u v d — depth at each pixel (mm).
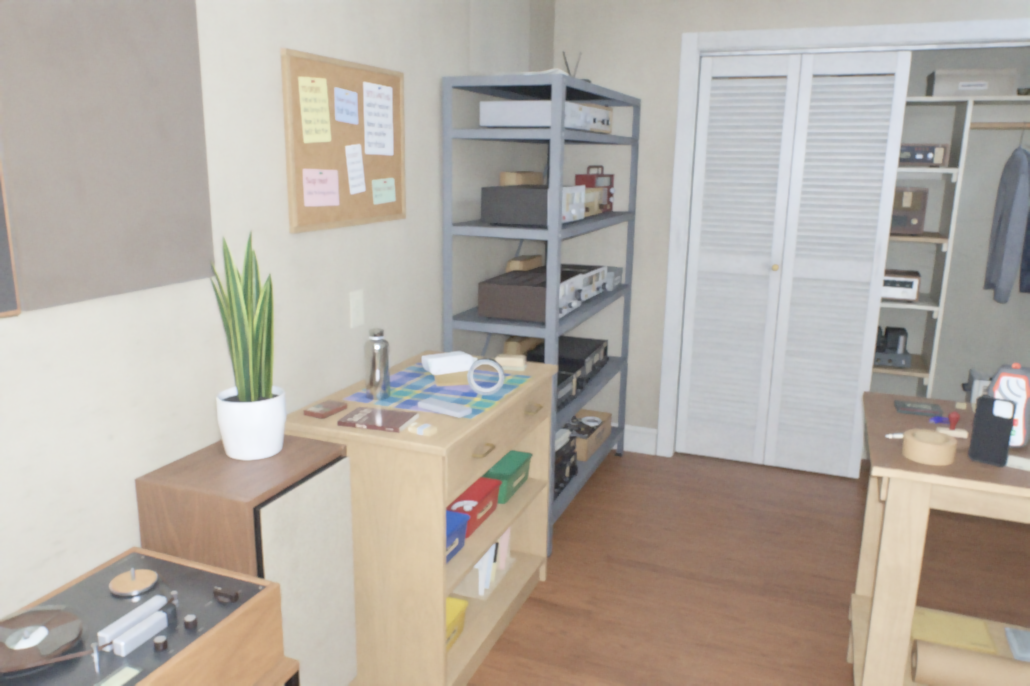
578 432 3817
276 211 2081
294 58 2069
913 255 4238
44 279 1430
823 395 3852
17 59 1342
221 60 1844
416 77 2693
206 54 1799
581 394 3394
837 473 3890
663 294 3980
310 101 2144
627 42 3791
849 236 3649
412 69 2663
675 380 4034
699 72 3747
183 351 1824
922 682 1964
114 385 1653
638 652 2494
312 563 1730
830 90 3552
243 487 1601
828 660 2469
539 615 2687
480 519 2441
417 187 2776
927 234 4004
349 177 2348
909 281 3924
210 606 1385
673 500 3609
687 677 2377
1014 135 3956
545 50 3821
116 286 1577
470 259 3252
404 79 2621
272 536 1588
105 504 1661
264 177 2024
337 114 2264
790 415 3929
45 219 1420
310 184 2182
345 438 2052
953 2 3271
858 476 3855
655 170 3867
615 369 3814
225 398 1788
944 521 3440
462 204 3129
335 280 2365
